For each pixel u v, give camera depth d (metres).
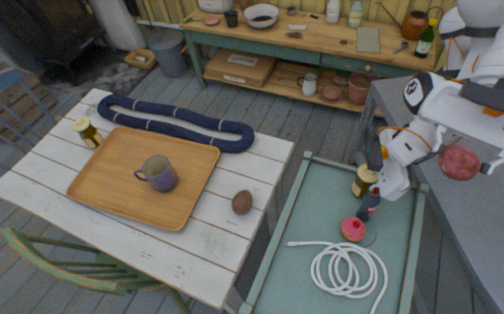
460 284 1.284
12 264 1.511
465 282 1.287
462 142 1.027
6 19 2.069
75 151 1.010
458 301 1.245
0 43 2.239
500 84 0.418
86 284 0.655
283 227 0.808
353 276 0.734
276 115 2.008
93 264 0.907
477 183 0.926
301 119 1.966
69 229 0.830
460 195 0.906
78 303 1.366
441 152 0.500
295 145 1.837
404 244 0.771
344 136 1.849
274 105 2.068
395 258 0.751
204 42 1.876
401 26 1.561
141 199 0.865
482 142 0.496
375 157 0.685
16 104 2.010
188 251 0.767
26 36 2.138
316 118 1.961
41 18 1.976
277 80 2.028
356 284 0.710
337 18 1.676
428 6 1.510
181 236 0.792
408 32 1.516
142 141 1.004
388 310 0.680
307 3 1.777
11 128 1.284
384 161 0.742
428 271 1.330
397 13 1.591
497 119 0.468
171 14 2.266
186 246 0.774
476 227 0.841
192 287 0.711
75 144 1.033
